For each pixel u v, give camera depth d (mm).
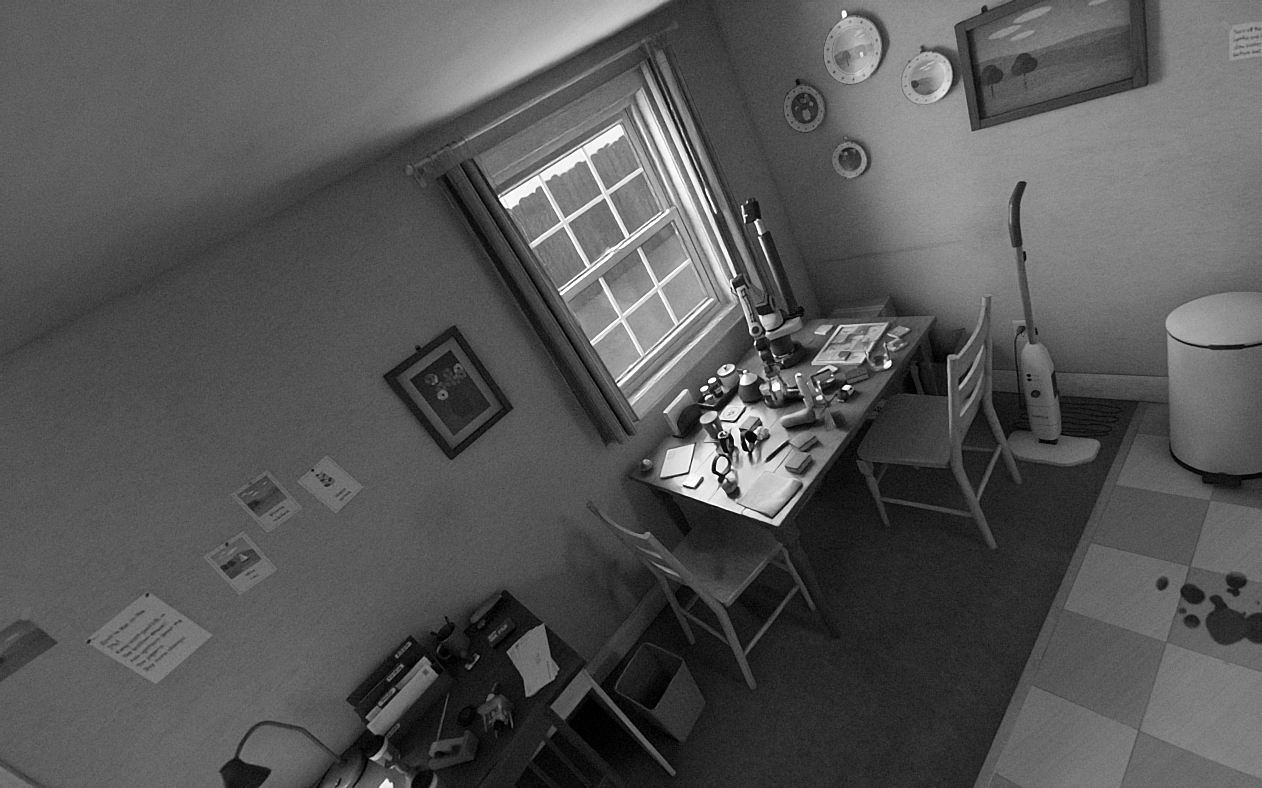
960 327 2682
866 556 2359
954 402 1795
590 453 2344
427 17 744
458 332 1931
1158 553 1834
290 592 1717
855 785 1722
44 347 1345
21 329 1144
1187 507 1904
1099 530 1984
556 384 2213
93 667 1457
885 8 2054
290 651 1733
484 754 1566
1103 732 1543
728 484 1953
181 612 1558
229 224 1352
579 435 2302
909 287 2731
